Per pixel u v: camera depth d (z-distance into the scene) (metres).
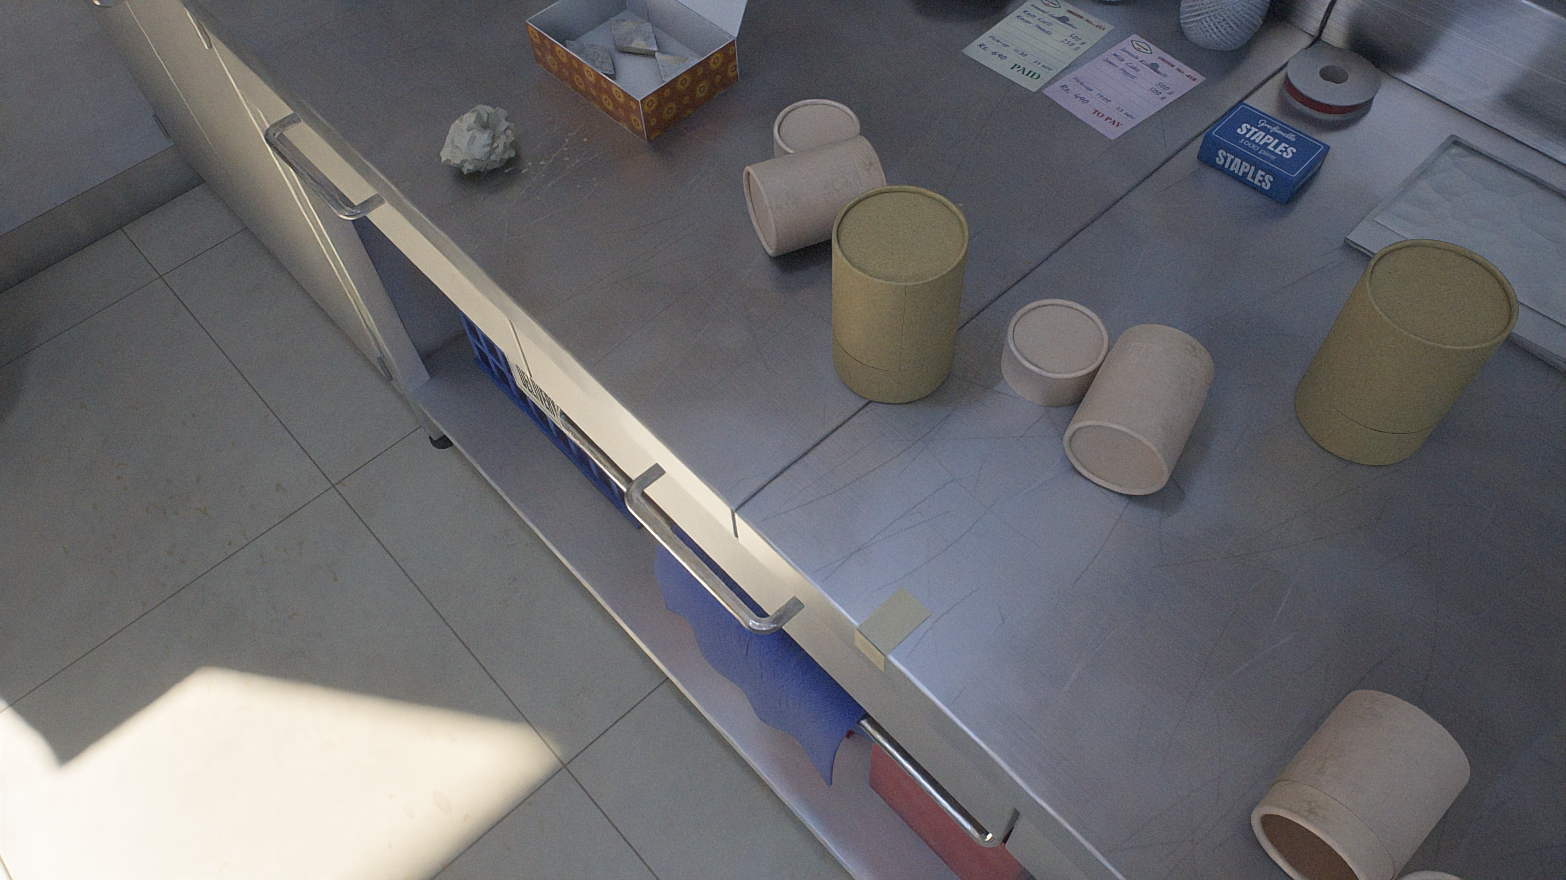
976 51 0.934
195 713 1.559
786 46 0.946
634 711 1.542
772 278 0.804
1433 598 0.653
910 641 0.648
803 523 0.693
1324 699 0.622
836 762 1.334
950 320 0.693
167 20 1.299
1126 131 0.876
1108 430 0.662
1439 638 0.640
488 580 1.659
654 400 0.748
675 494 0.858
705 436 0.731
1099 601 0.658
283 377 1.879
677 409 0.743
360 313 1.552
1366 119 0.876
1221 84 0.903
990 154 0.867
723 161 0.872
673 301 0.795
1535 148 0.850
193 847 1.459
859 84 0.917
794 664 0.892
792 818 1.456
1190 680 0.630
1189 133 0.873
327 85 0.936
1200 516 0.687
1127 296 0.785
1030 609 0.657
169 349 1.920
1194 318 0.772
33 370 1.903
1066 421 0.729
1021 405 0.737
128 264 2.032
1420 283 0.636
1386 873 0.525
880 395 0.734
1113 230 0.820
